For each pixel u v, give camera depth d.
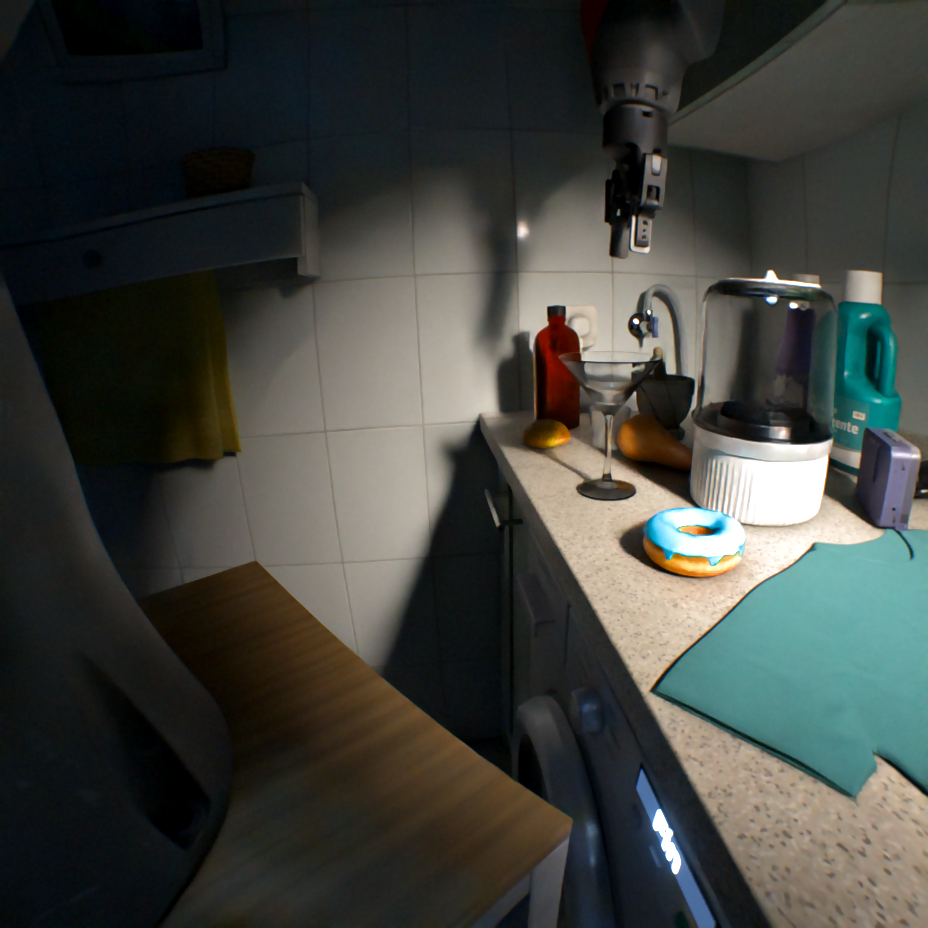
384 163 0.905
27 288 0.736
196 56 0.781
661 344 1.063
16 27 0.184
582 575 0.427
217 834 0.184
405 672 1.228
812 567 0.393
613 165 0.945
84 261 0.714
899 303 0.632
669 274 1.021
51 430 0.166
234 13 0.773
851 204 0.690
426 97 0.872
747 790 0.201
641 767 0.340
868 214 0.660
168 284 0.822
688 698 0.266
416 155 0.906
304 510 1.083
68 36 0.748
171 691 0.206
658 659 0.313
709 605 0.366
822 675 0.263
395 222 0.941
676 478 0.640
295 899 0.160
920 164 0.567
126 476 1.017
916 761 0.199
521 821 0.199
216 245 0.770
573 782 0.475
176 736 0.191
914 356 0.617
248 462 1.041
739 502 0.489
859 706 0.234
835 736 0.217
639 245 0.501
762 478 0.469
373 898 0.162
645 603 0.379
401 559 1.138
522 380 1.055
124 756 0.169
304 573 1.125
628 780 0.366
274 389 1.006
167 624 0.350
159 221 0.743
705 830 0.194
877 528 0.451
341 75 0.839
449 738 0.254
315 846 0.184
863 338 0.584
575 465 0.709
